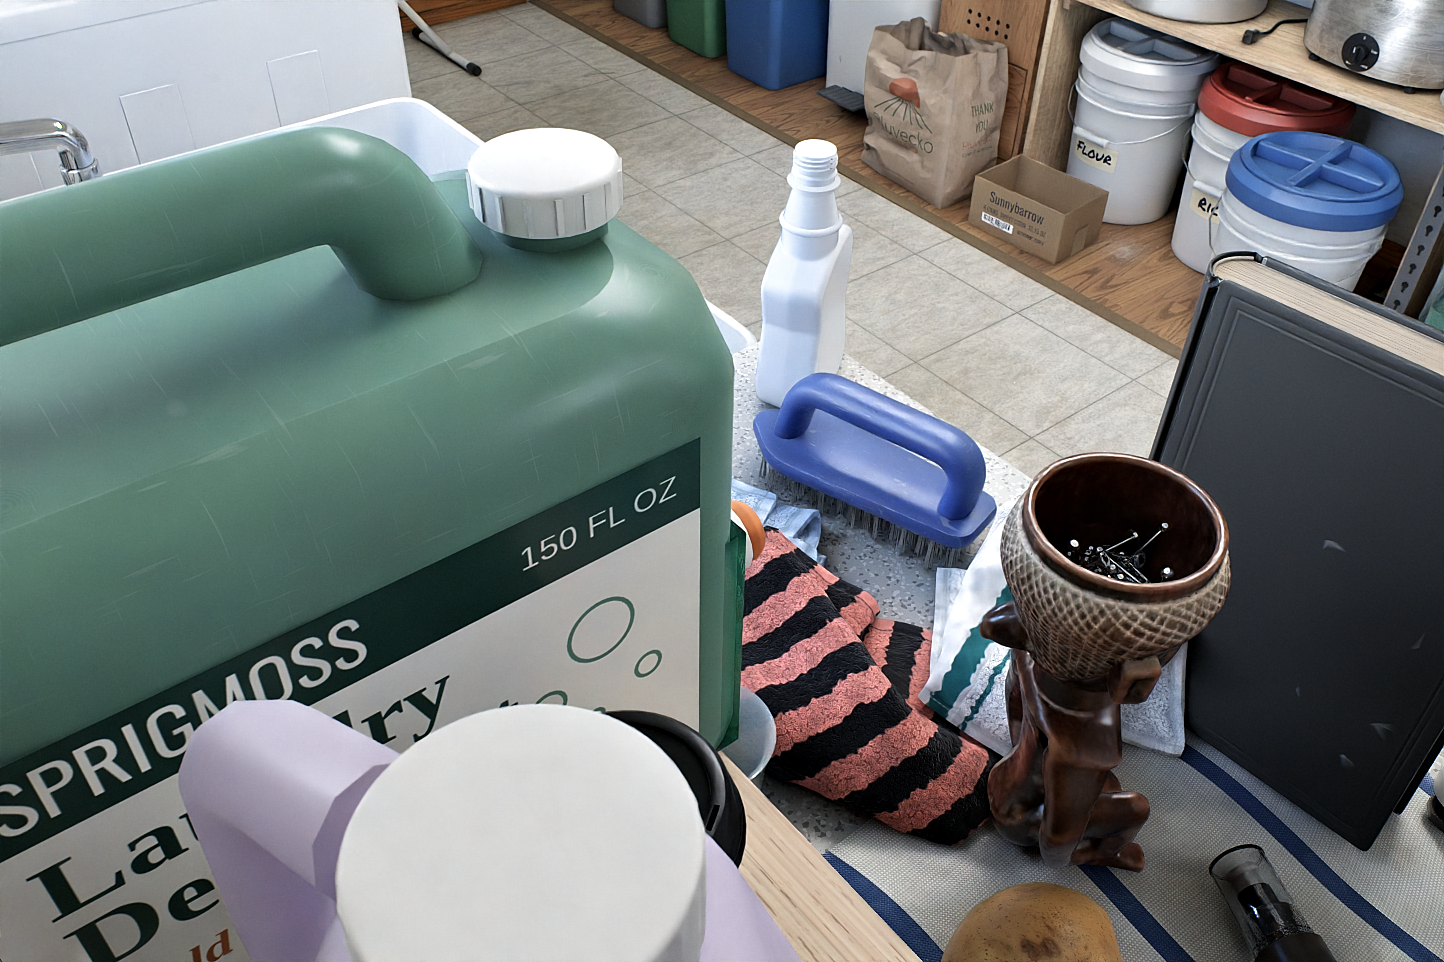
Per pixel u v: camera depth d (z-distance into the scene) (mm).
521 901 150
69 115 1471
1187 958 542
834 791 585
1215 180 2627
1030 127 2943
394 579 296
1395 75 2294
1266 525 552
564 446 313
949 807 583
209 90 1558
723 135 3258
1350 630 540
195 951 321
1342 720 560
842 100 3289
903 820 580
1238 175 2298
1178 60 2663
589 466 319
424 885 151
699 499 355
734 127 3296
